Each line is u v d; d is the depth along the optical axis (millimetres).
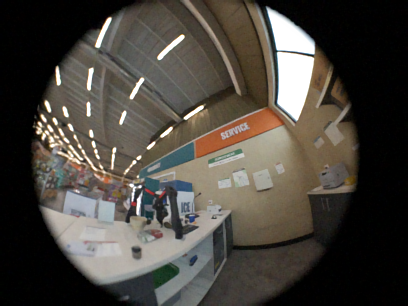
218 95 3386
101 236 144
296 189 683
